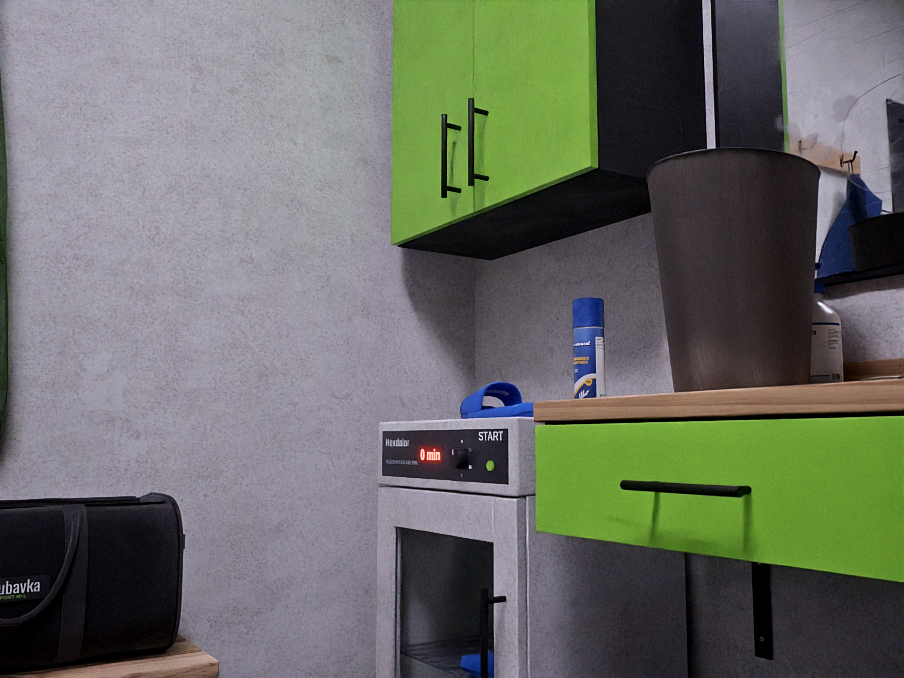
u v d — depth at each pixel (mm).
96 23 1672
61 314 1588
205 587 1686
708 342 1052
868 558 794
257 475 1765
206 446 1713
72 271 1606
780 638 1337
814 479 845
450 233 1795
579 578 1319
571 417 1152
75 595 1265
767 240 1036
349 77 1974
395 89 1935
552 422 1219
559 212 1629
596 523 1101
